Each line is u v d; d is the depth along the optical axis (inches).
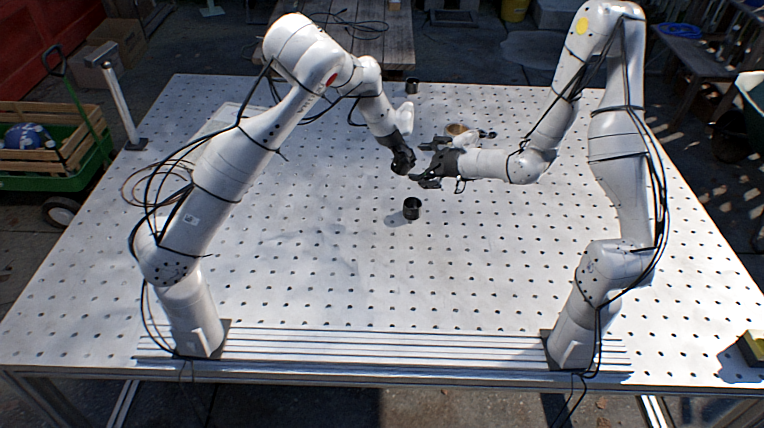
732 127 116.16
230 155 28.97
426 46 163.56
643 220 32.59
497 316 45.51
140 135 64.90
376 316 45.08
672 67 145.69
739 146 113.45
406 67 85.83
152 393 72.68
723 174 116.75
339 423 70.30
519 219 55.29
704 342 44.16
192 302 35.57
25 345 41.78
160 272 31.65
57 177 88.53
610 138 32.35
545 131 38.35
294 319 44.56
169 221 30.00
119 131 121.82
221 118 68.50
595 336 34.19
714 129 120.24
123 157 61.31
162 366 40.76
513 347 41.83
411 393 73.97
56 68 144.30
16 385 44.03
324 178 59.54
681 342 44.08
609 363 41.07
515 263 50.41
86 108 96.72
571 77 34.78
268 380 42.59
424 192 58.21
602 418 71.95
